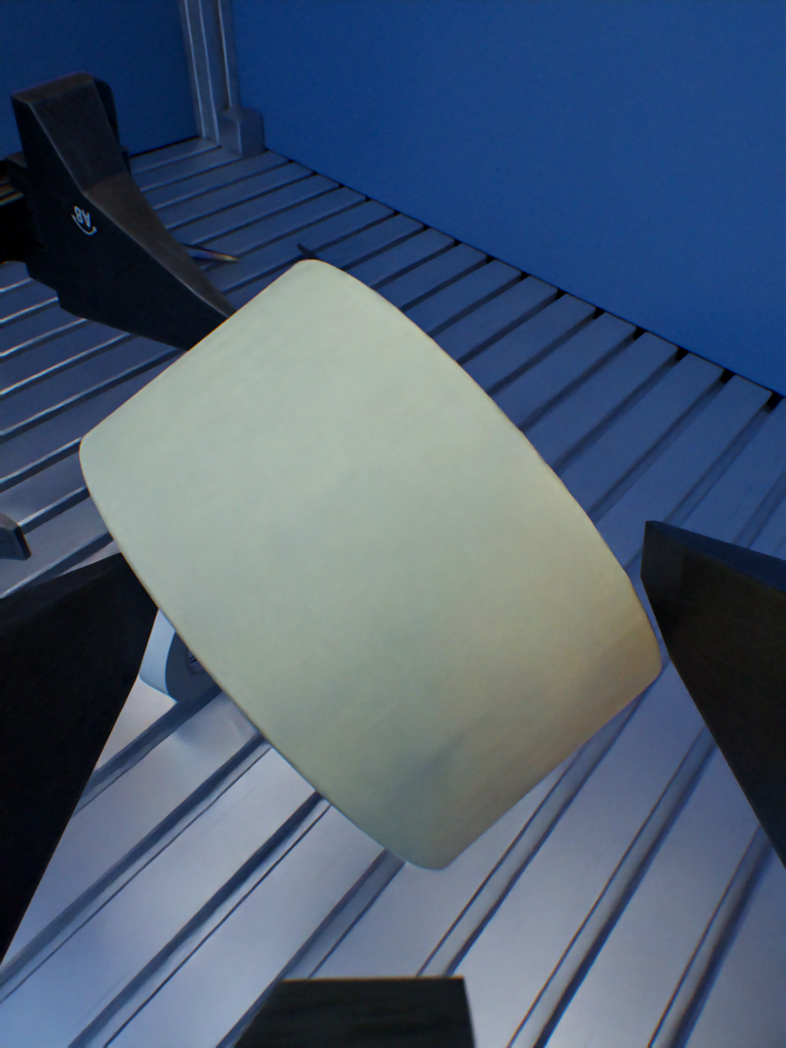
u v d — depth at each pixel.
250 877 0.304
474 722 0.089
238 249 0.638
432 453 0.084
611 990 0.274
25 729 0.077
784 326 0.509
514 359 0.550
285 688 0.082
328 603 0.083
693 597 0.089
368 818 0.088
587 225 0.572
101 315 0.197
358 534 0.083
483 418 0.085
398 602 0.083
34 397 0.487
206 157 0.766
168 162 0.756
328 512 0.084
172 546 0.086
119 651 0.096
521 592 0.086
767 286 0.502
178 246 0.169
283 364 0.093
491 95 0.567
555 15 0.499
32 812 0.079
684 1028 0.271
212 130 0.780
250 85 0.754
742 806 0.326
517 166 0.587
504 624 0.086
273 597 0.083
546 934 0.286
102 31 0.667
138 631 0.102
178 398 0.099
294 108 0.728
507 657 0.088
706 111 0.467
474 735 0.090
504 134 0.578
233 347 0.101
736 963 0.283
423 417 0.085
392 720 0.085
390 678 0.084
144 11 0.686
